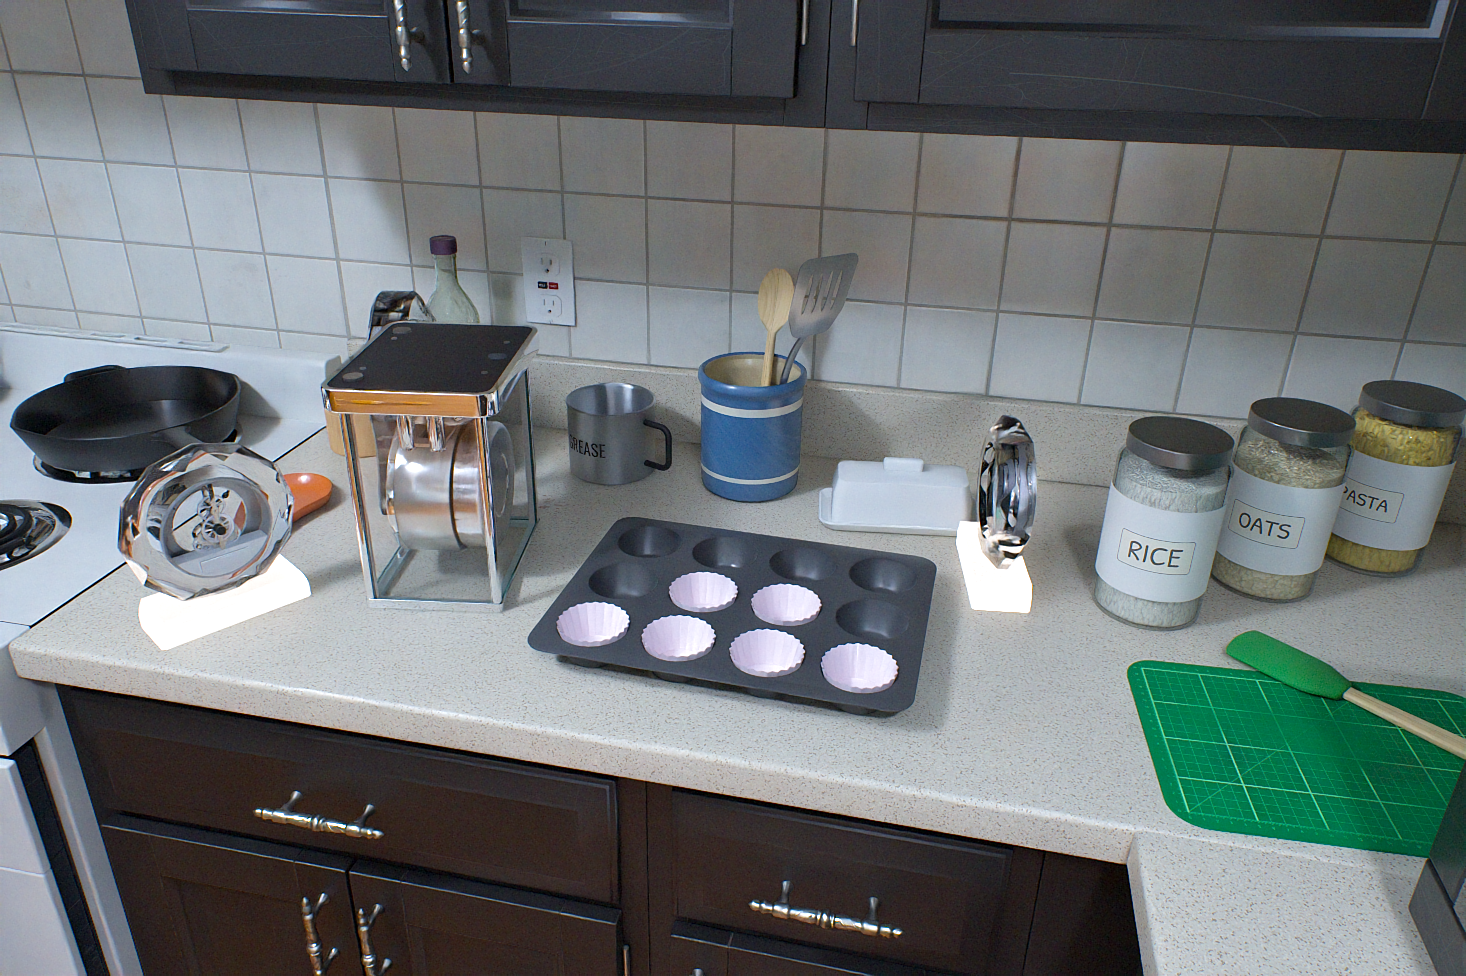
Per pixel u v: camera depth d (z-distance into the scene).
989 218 1.267
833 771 0.873
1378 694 0.975
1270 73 0.860
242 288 1.536
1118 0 0.867
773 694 0.951
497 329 1.135
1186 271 1.243
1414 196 1.161
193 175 1.477
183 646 1.018
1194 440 1.011
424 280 1.466
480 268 1.440
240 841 1.104
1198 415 1.310
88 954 1.190
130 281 1.573
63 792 1.113
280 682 0.969
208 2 1.036
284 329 1.550
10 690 1.032
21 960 1.176
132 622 1.053
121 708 1.050
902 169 1.265
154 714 1.044
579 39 0.968
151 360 1.537
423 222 1.430
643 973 1.064
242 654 1.007
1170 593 1.039
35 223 1.567
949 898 0.909
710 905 0.976
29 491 1.302
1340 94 0.856
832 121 0.968
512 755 0.935
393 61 1.016
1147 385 1.307
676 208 1.345
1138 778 0.872
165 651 1.010
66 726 1.104
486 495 1.019
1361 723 0.937
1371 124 0.877
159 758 1.059
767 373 1.327
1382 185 1.163
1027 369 1.332
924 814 0.861
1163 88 0.881
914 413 1.370
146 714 1.046
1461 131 0.866
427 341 1.096
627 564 1.105
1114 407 1.329
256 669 0.986
